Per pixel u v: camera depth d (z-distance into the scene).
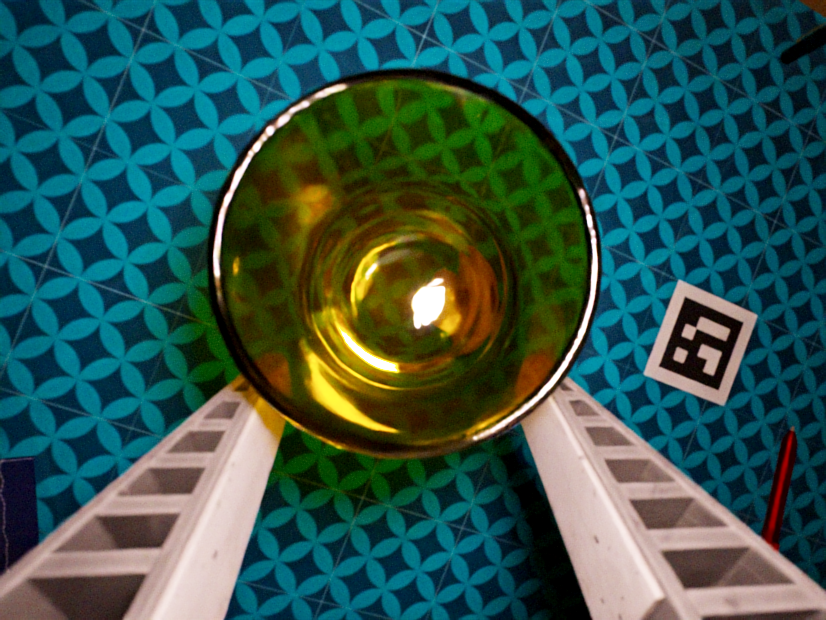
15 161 0.213
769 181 0.291
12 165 0.213
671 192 0.278
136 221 0.224
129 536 0.058
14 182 0.213
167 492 0.065
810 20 0.290
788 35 0.287
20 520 0.220
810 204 0.298
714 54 0.278
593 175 0.268
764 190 0.290
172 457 0.064
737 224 0.288
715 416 0.293
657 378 0.283
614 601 0.059
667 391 0.285
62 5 0.213
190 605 0.051
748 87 0.284
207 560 0.056
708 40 0.277
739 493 0.300
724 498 0.298
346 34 0.237
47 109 0.214
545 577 0.277
